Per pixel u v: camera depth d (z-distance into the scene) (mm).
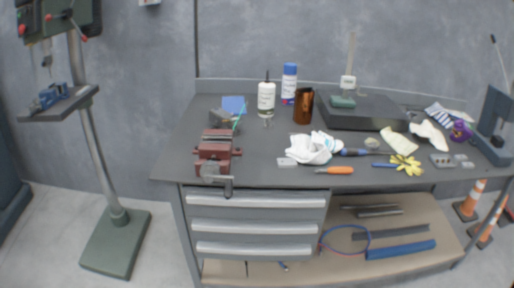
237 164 858
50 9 684
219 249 932
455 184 1819
